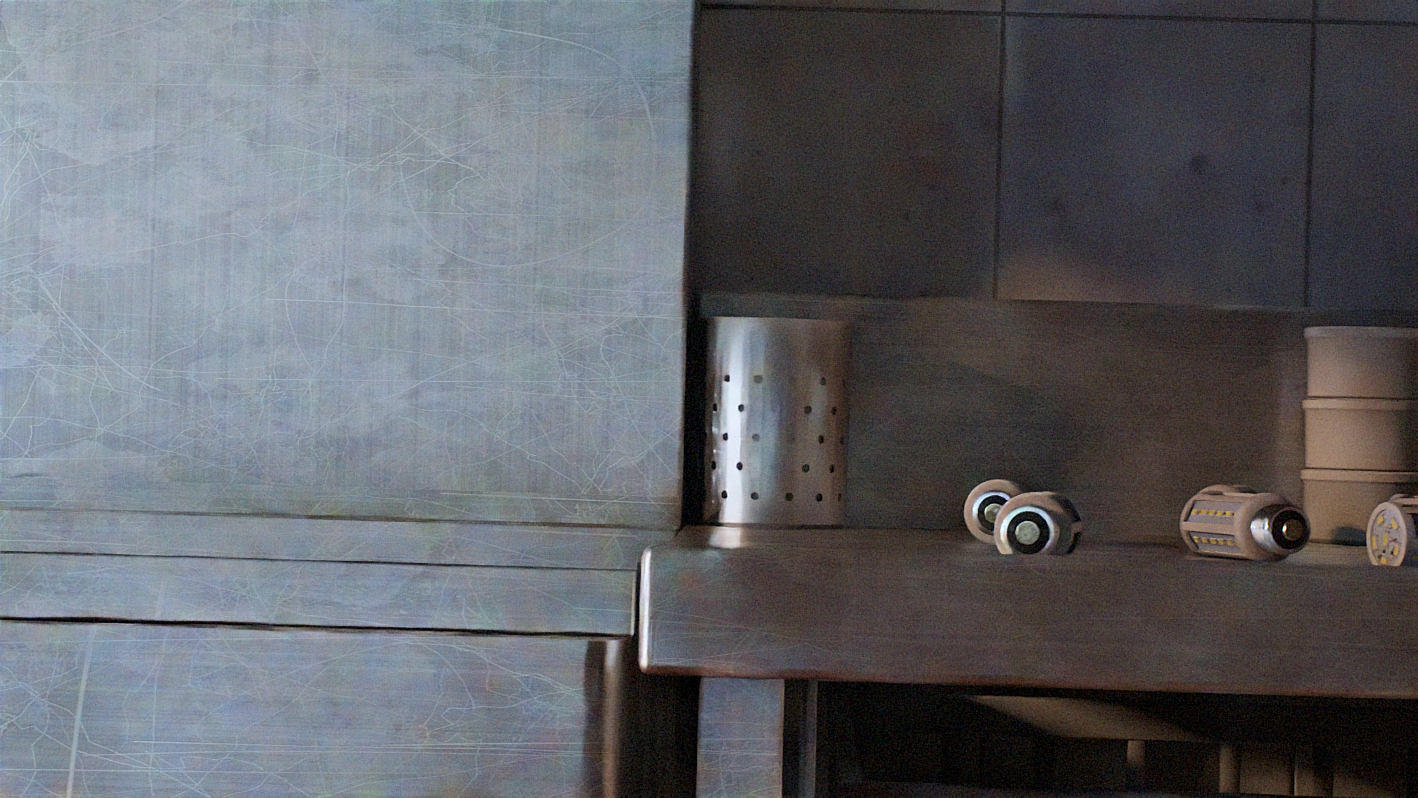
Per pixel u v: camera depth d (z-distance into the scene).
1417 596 1.382
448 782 1.402
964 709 1.973
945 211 2.095
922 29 2.096
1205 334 2.063
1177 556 1.732
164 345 1.999
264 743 1.404
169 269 1.999
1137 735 1.971
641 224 1.992
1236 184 2.091
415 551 1.419
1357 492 1.974
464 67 1.995
